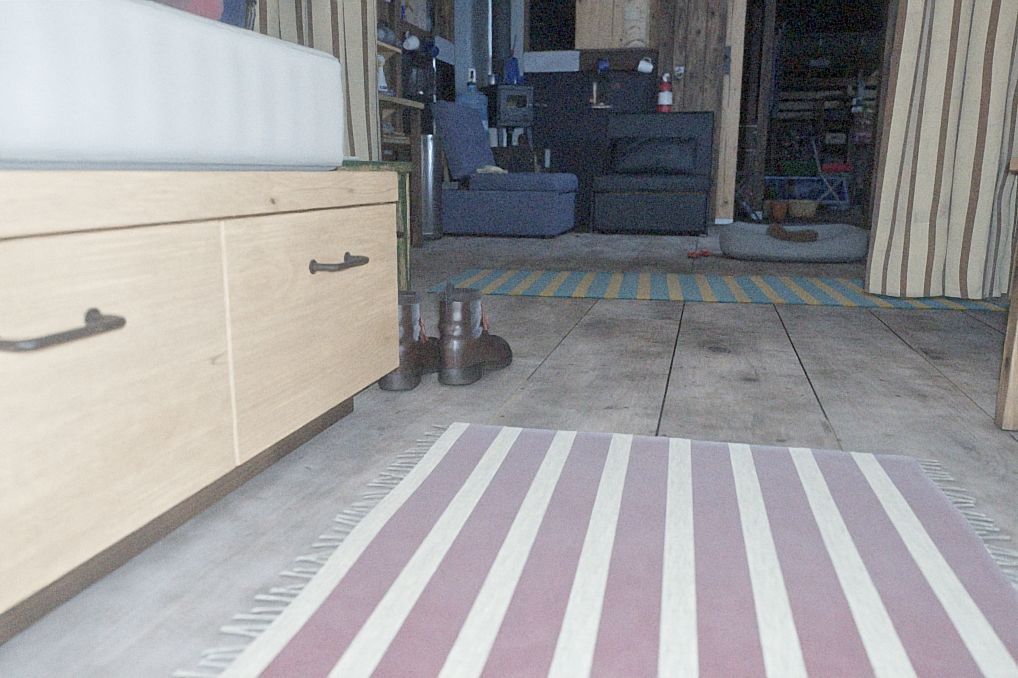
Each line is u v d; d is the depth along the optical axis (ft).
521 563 2.873
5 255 2.057
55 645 2.400
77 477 2.339
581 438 4.214
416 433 4.353
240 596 2.681
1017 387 4.389
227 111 3.159
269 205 3.251
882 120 19.628
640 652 2.346
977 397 5.122
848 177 31.304
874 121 20.072
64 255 2.246
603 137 21.703
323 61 3.923
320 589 2.680
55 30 2.322
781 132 44.983
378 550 2.958
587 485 3.572
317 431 4.303
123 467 2.525
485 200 16.971
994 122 5.838
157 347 2.651
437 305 8.477
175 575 2.817
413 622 2.486
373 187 4.242
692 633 2.445
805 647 2.372
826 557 2.927
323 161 4.003
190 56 2.922
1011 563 2.915
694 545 3.011
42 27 2.276
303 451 4.064
